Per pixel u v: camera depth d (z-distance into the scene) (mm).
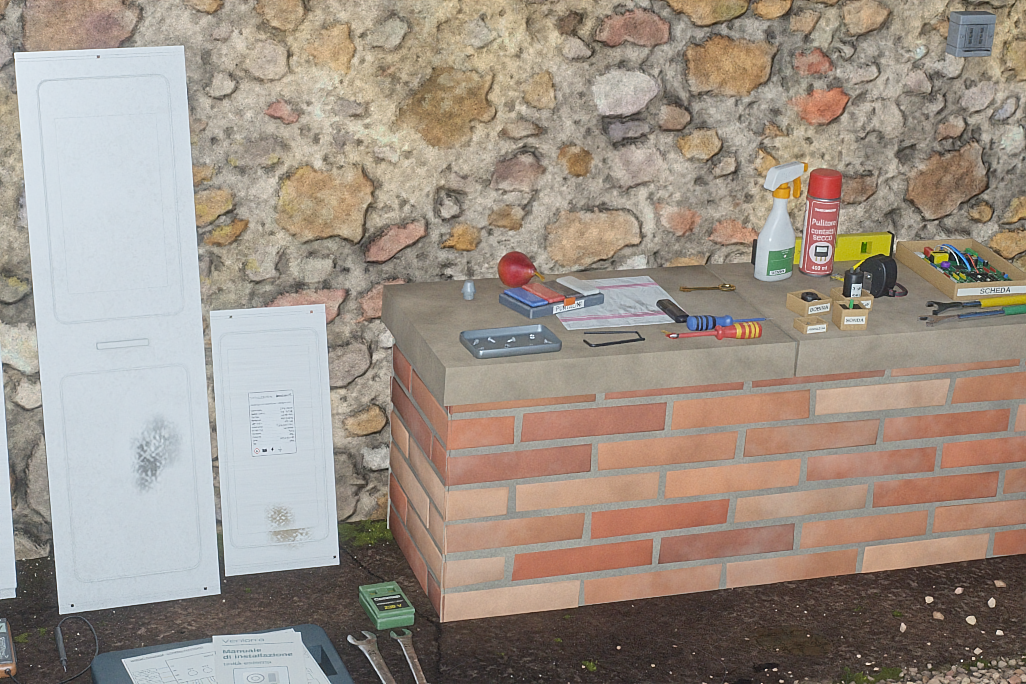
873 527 3635
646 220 3726
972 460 3648
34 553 3558
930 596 3594
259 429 3540
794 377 3458
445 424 3300
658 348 3334
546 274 3670
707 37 3632
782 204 3653
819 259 3717
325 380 3574
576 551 3447
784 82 3720
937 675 3345
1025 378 3619
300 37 3386
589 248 3700
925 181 3873
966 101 3848
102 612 3395
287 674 3149
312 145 3462
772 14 3643
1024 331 3552
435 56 3473
